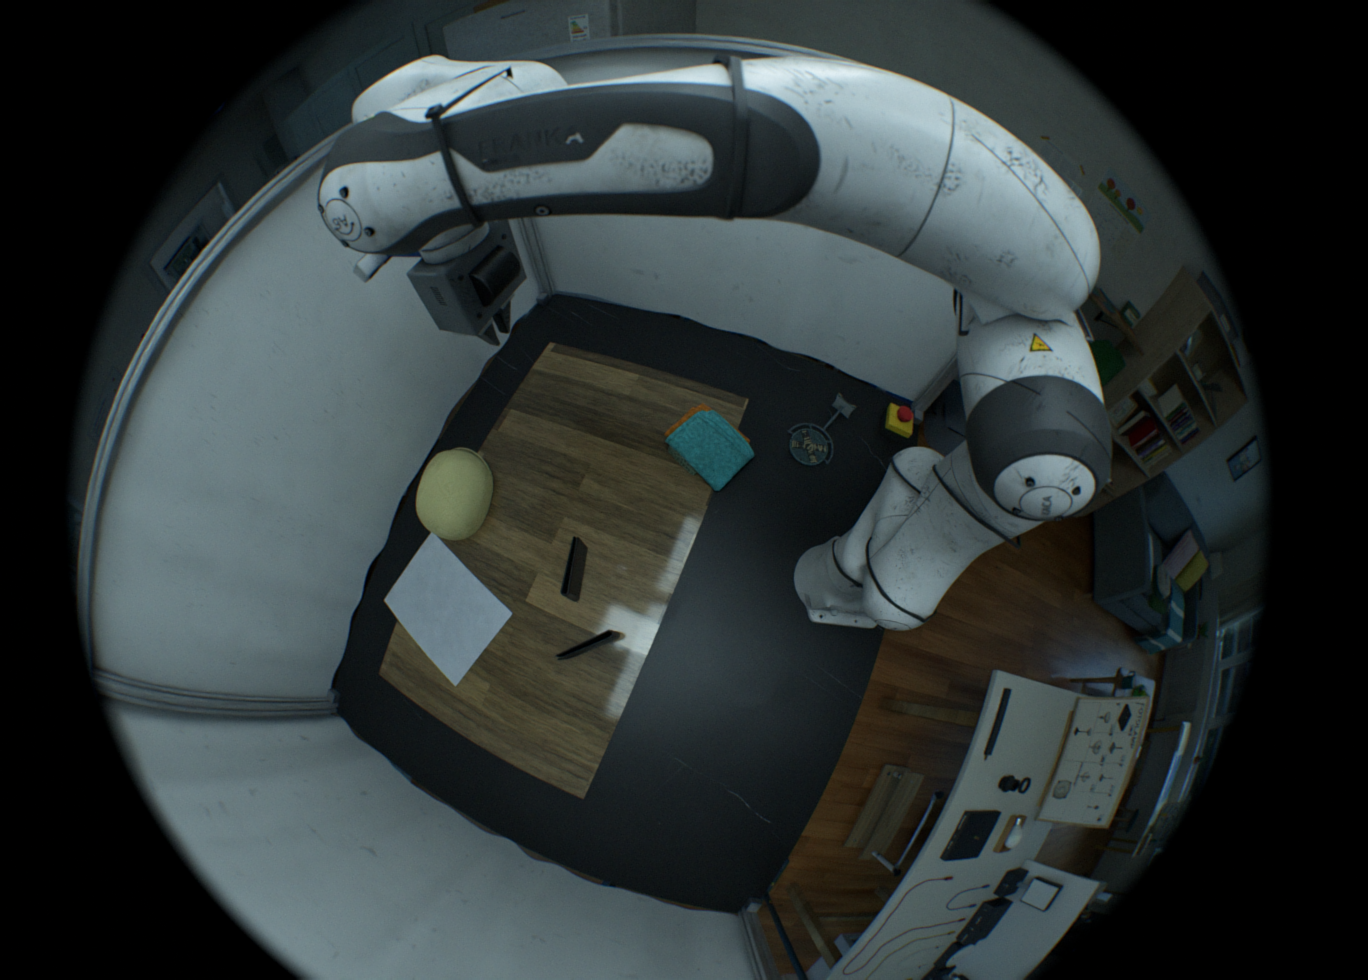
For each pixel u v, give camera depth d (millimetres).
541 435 889
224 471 327
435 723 670
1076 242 69
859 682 704
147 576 161
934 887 514
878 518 474
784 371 952
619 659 728
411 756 636
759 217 125
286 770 333
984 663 1422
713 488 833
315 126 673
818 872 1122
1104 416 106
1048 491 135
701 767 655
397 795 532
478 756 651
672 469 858
